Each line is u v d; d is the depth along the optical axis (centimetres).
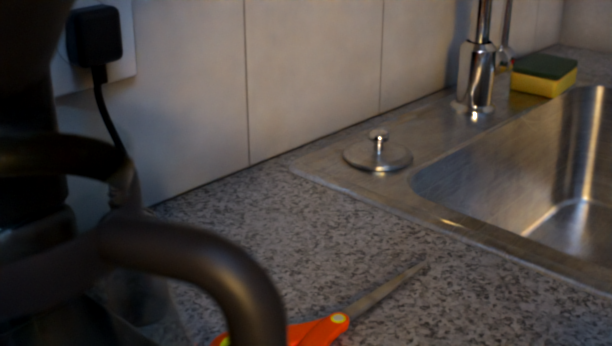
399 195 58.7
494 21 92.0
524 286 46.2
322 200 58.4
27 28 17.1
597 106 90.2
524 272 47.8
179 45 54.6
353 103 73.8
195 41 55.7
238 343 18.6
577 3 107.4
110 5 46.3
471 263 49.0
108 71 49.4
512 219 82.7
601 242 84.1
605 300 44.3
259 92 62.9
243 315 18.1
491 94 77.2
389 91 78.1
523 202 84.0
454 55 86.5
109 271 19.9
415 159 65.7
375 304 44.6
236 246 18.6
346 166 64.2
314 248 51.2
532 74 83.4
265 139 65.3
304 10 64.0
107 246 19.0
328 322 41.6
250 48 60.4
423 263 48.2
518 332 41.5
